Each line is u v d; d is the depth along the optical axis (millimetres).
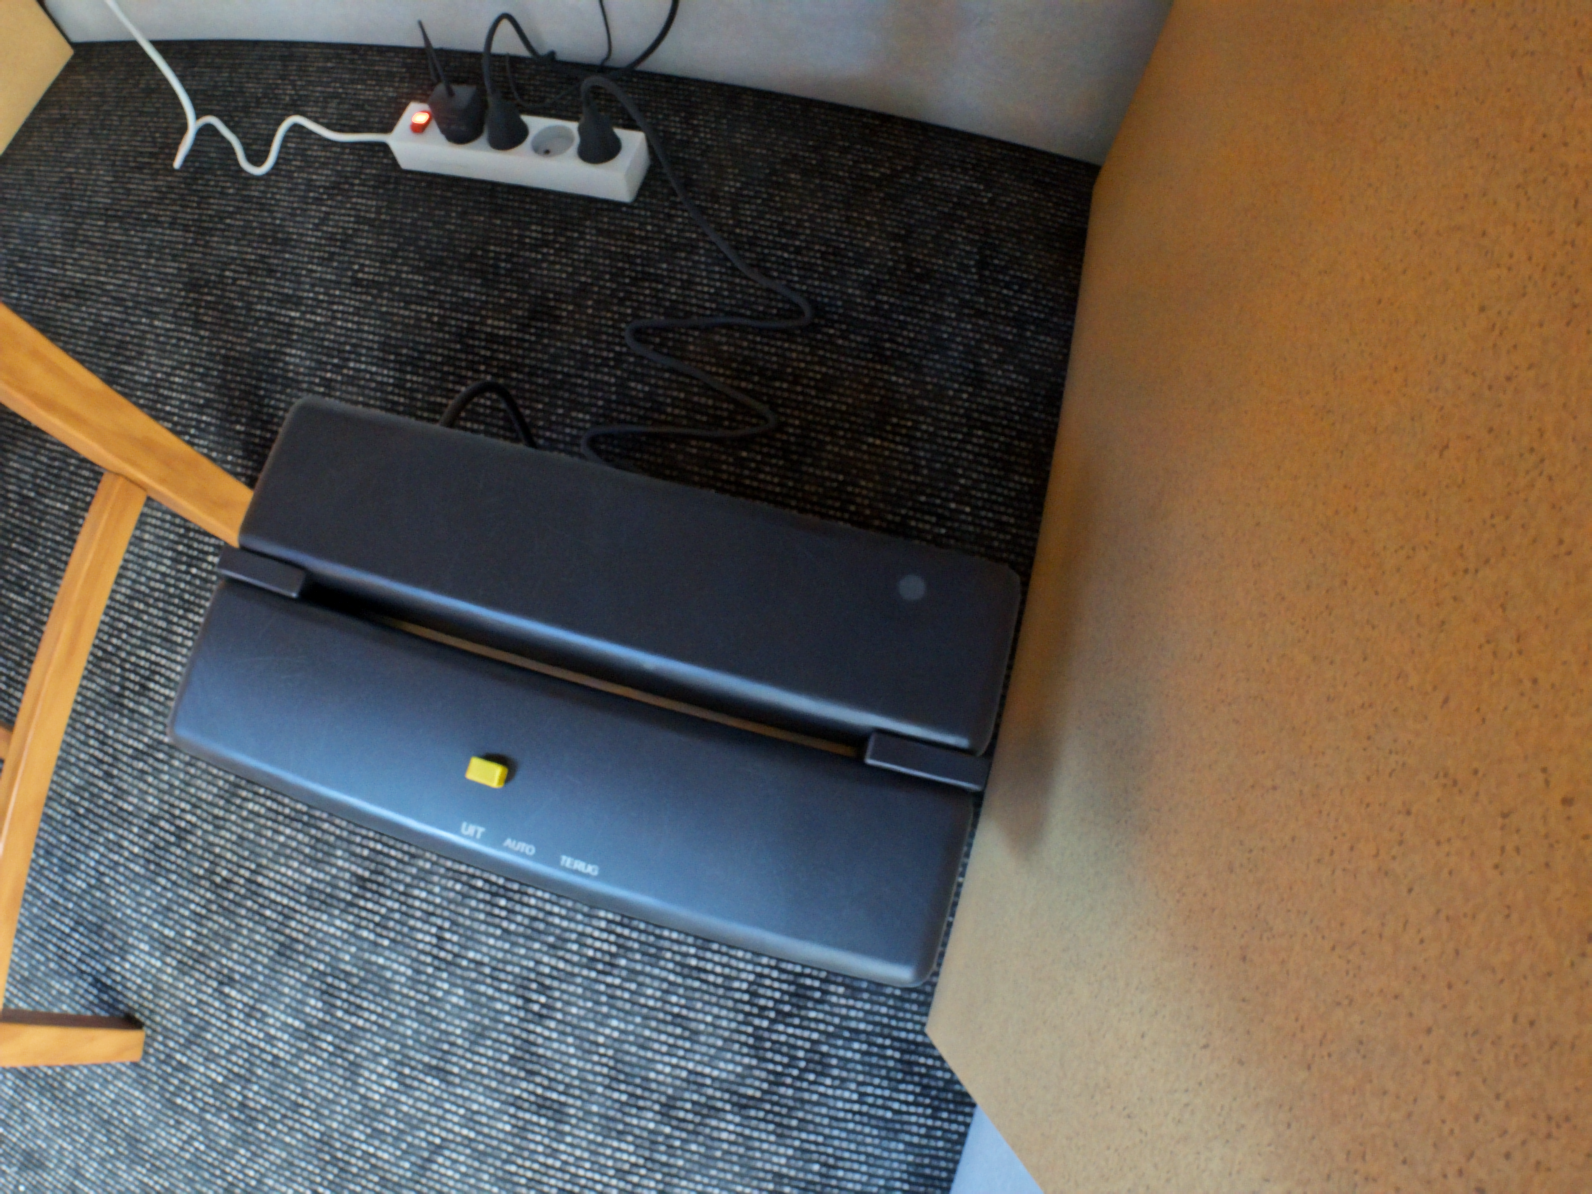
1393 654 189
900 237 761
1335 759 202
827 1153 546
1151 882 294
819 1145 548
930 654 325
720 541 337
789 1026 574
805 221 766
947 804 309
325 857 605
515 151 745
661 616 329
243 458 700
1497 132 172
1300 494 259
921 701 319
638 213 769
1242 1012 205
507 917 595
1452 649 166
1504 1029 115
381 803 307
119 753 623
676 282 747
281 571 333
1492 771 142
